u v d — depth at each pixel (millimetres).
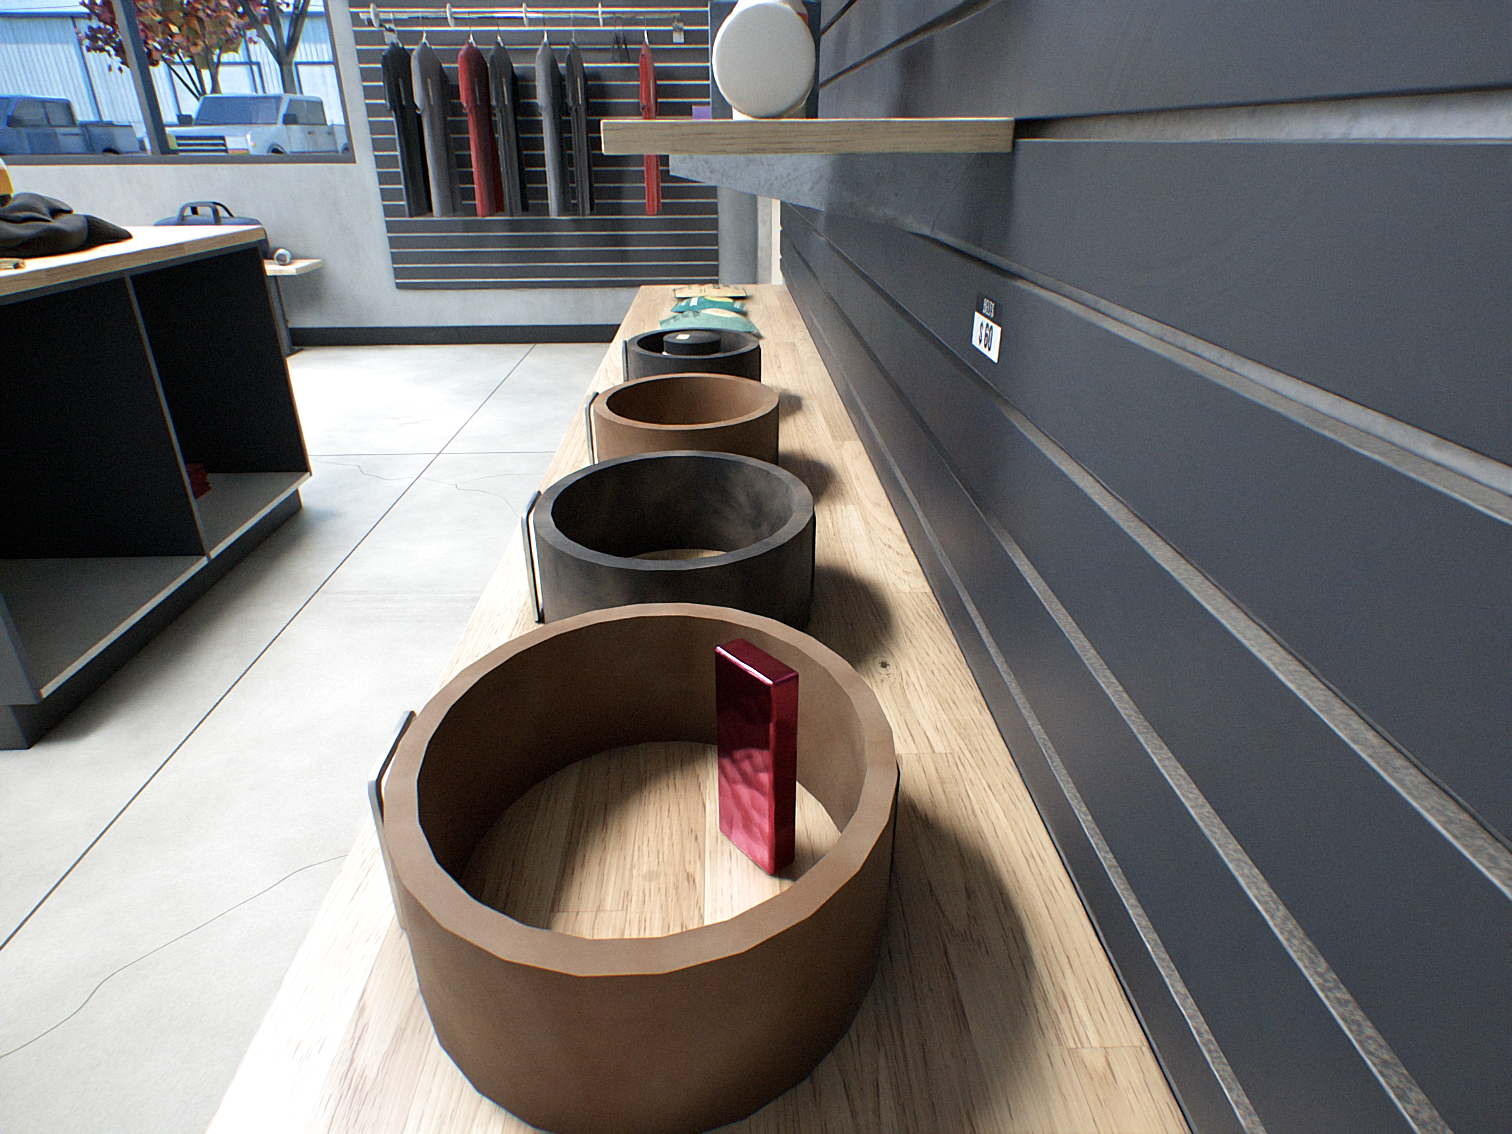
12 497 2037
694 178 568
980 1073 401
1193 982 337
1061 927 475
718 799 530
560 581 689
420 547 2438
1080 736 440
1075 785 448
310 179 4499
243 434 2592
